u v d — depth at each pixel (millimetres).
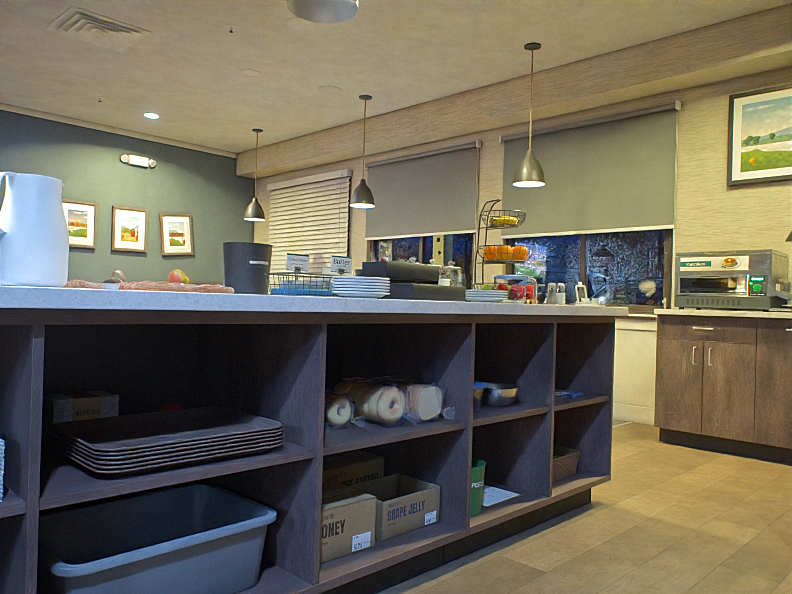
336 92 5752
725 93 4393
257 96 5952
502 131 5706
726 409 3766
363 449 2402
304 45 4727
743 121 4283
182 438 1478
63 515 1576
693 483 3132
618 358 4886
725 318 3782
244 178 8401
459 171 6026
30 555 1146
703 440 3939
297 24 4354
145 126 7126
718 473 3341
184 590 1450
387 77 5348
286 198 7936
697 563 2139
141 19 4364
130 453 1317
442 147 6202
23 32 4641
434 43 4621
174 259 7727
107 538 1647
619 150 4910
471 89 5585
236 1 4057
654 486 3059
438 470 2139
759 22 3982
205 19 4334
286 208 7922
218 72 5348
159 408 1969
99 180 7084
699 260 4019
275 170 7924
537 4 3979
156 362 1959
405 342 2261
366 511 1852
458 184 6029
